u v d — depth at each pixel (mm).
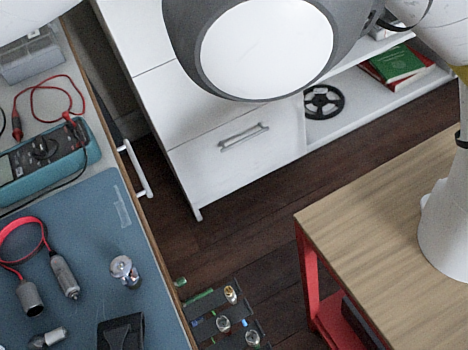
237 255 1389
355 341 1029
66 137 709
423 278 639
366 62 1628
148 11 879
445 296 618
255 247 1395
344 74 1656
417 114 1611
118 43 897
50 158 685
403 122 1600
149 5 871
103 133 754
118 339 490
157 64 973
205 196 1381
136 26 890
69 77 868
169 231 1492
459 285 623
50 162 679
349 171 1510
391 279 646
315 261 860
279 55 206
